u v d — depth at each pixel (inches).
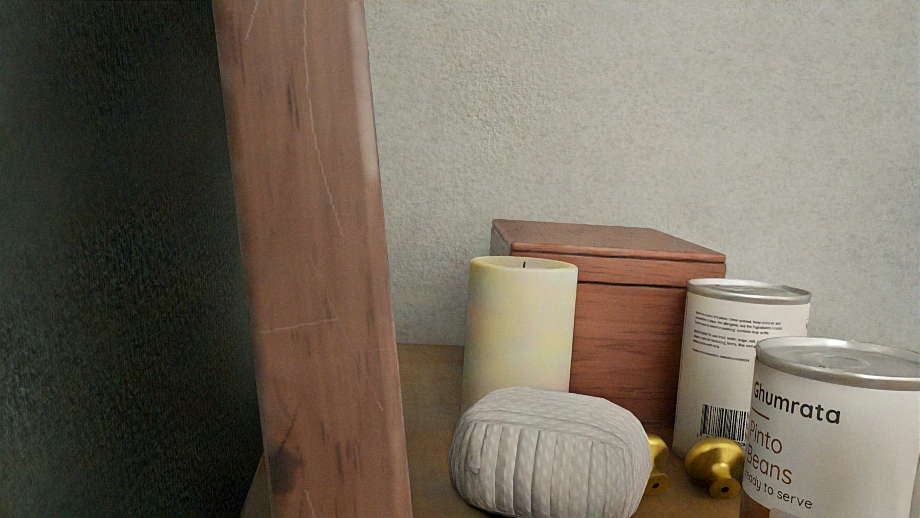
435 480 20.15
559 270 21.79
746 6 36.80
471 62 36.08
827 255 38.42
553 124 36.68
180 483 17.82
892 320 39.05
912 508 10.36
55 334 10.18
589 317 24.84
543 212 37.08
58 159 9.99
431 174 36.48
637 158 37.16
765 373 14.47
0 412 8.72
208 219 19.50
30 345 9.43
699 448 20.29
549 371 22.00
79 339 11.05
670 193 37.47
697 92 37.05
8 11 8.43
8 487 9.01
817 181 37.98
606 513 16.94
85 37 10.70
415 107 36.09
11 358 8.93
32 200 9.28
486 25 35.95
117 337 12.76
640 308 24.84
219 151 20.45
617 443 17.06
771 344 15.73
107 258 12.07
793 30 37.10
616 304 24.81
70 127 10.34
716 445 20.17
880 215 38.41
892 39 37.52
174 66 15.48
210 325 20.41
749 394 21.45
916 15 37.49
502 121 36.48
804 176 37.90
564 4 36.13
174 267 16.30
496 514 18.01
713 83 37.07
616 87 36.72
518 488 17.28
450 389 28.03
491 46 36.07
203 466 20.38
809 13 37.07
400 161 36.30
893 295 38.91
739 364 21.44
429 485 19.83
